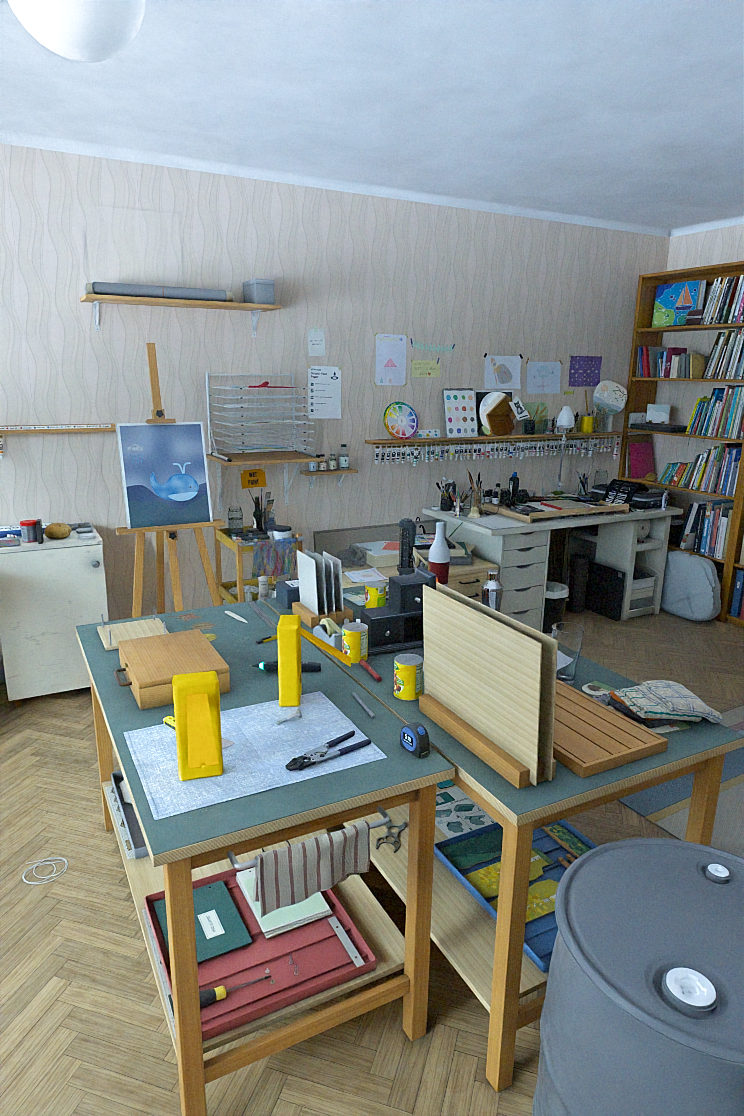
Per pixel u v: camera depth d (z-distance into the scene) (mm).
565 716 1733
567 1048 1134
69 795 2729
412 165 3565
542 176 3732
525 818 1404
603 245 4839
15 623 3283
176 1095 1611
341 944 1780
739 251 4651
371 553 4076
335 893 1959
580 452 5189
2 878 2283
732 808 2695
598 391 5098
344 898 1941
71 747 3073
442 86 2570
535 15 2049
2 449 3391
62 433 3549
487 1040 1754
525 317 4681
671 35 2159
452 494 4522
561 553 5263
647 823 2609
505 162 3492
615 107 2749
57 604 3350
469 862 2068
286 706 1817
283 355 3981
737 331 4430
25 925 2093
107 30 1258
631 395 5229
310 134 3116
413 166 3583
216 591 3559
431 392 4484
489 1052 1634
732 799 2753
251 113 2870
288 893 1348
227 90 2635
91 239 3406
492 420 4683
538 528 4154
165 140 3227
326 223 3916
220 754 1491
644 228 4955
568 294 4800
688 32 2138
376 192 4003
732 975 1063
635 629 4587
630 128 2982
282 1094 1616
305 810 1396
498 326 4600
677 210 4463
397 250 4149
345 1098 1609
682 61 2337
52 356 3447
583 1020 1097
